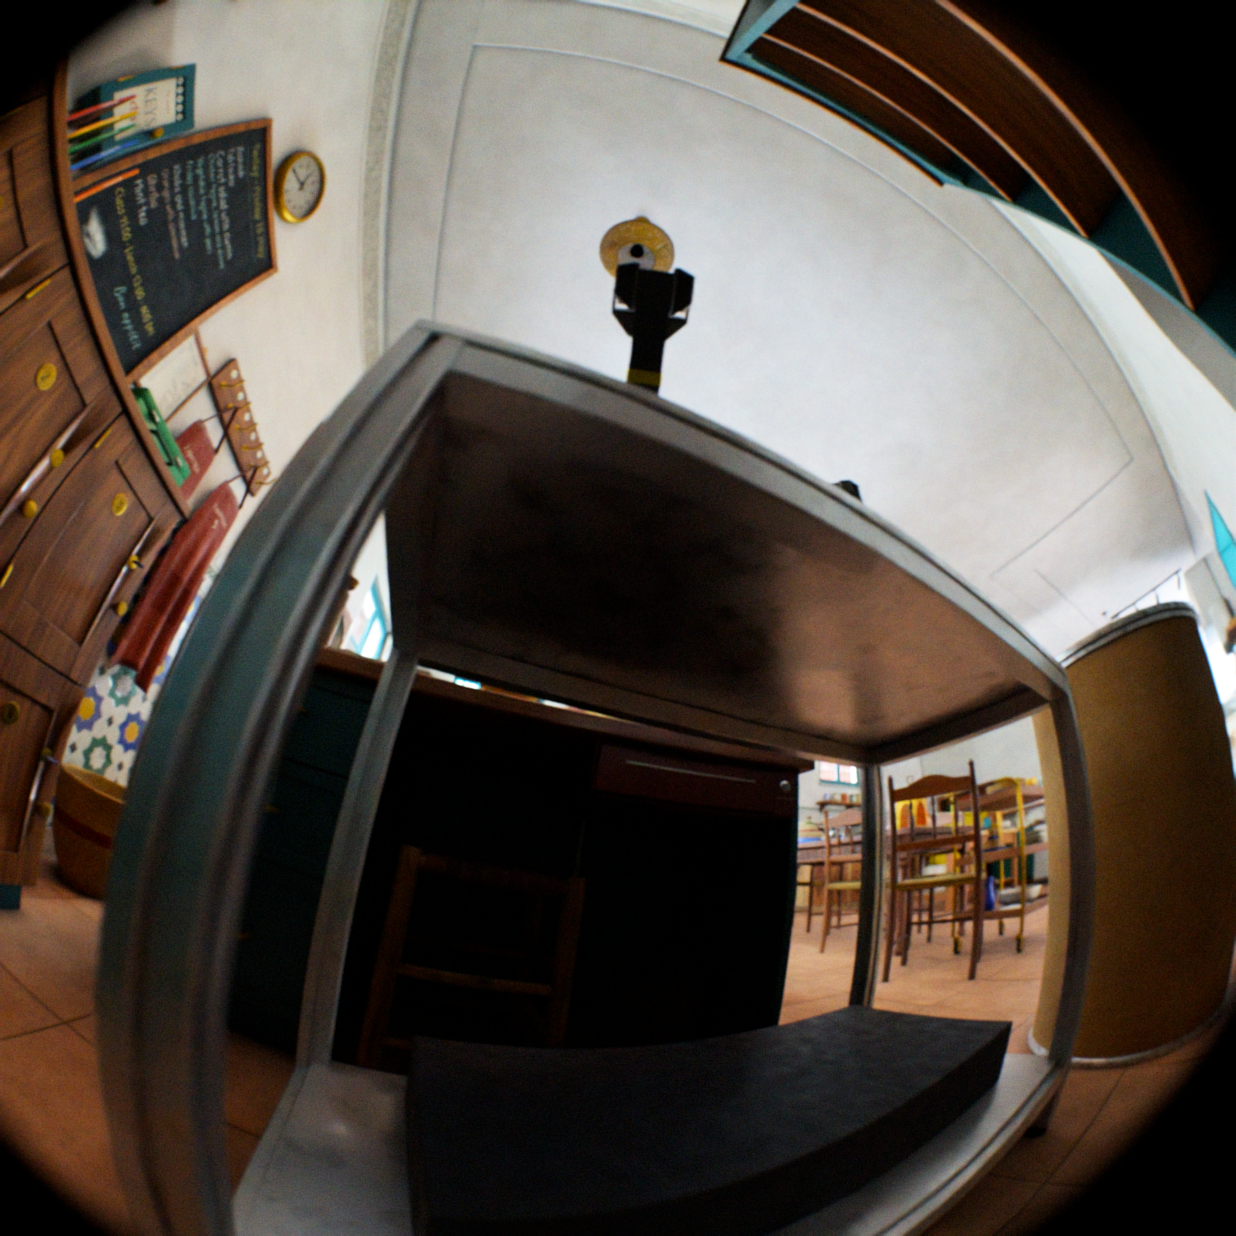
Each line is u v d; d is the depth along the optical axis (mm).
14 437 266
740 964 775
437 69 819
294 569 146
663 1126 215
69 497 423
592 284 1875
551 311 2043
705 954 911
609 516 367
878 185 1023
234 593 134
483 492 362
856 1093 215
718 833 1070
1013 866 3244
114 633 915
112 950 67
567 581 458
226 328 988
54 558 422
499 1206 106
